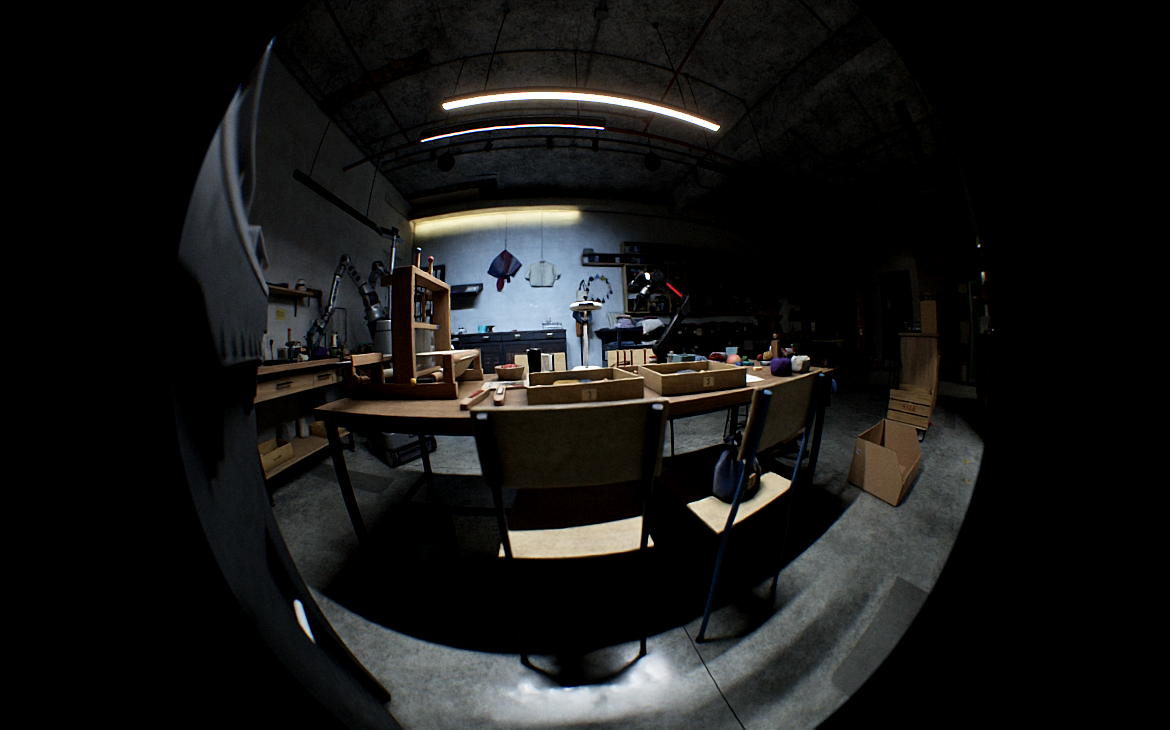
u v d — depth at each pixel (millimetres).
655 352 1450
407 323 836
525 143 2966
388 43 831
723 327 4948
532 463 472
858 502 710
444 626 530
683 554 932
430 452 2061
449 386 869
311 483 1045
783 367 921
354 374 769
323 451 1571
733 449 684
